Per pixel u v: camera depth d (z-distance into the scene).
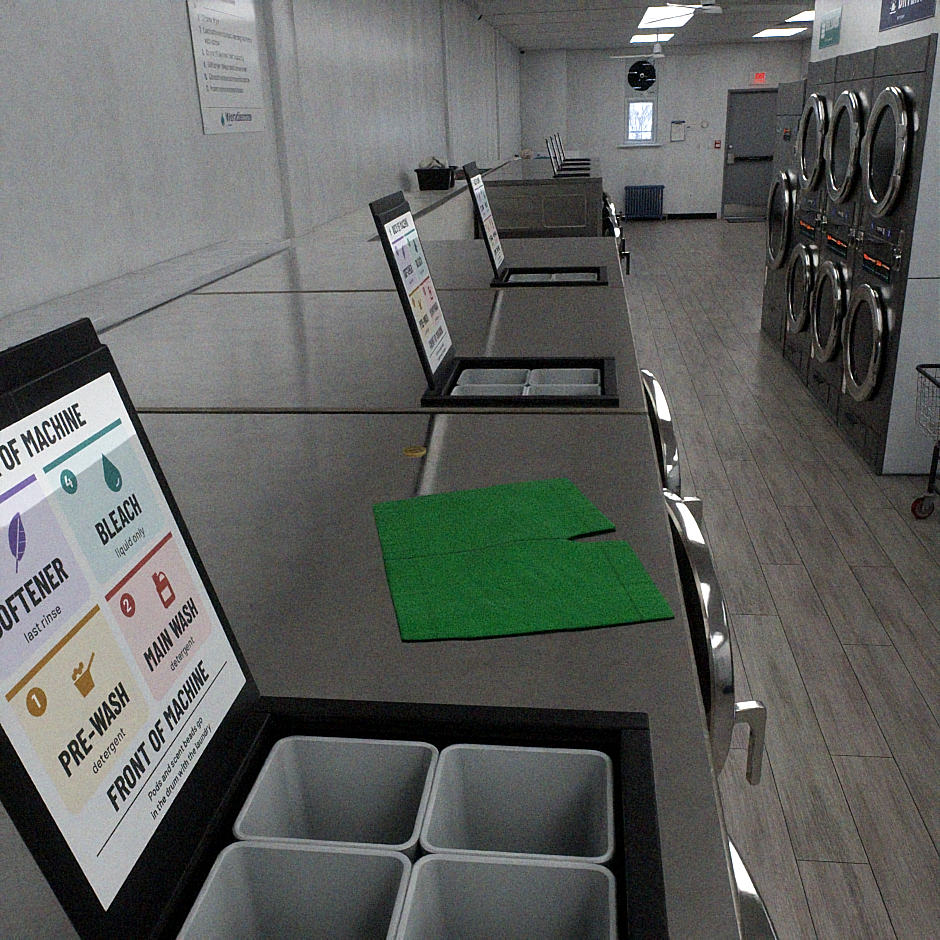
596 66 15.155
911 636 3.225
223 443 1.085
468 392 1.305
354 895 0.485
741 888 0.823
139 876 0.423
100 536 0.455
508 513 0.857
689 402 5.907
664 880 0.444
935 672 3.015
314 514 0.878
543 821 0.563
